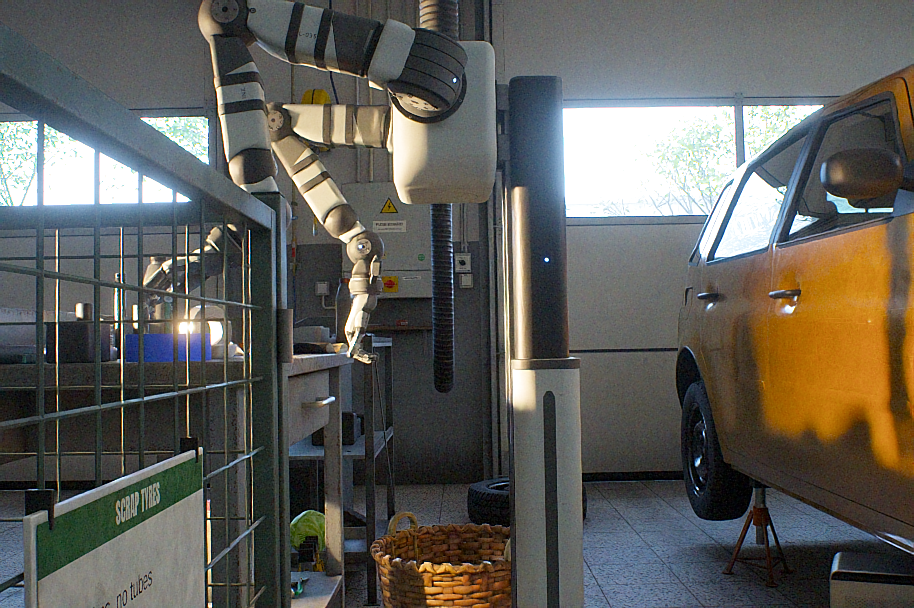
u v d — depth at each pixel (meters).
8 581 0.432
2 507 5.086
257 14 1.320
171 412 1.505
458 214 5.799
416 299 5.778
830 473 2.429
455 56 1.331
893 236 2.061
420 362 5.763
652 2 5.790
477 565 2.332
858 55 5.774
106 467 5.681
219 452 1.048
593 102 5.765
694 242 5.728
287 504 1.049
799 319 2.589
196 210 1.048
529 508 1.454
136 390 1.507
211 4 1.313
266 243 1.010
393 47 1.320
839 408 2.325
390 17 5.850
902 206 2.027
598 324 5.709
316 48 1.321
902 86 2.321
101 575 0.525
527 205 1.484
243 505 1.256
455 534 2.791
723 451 3.480
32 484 5.675
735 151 5.759
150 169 0.647
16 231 5.741
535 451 1.454
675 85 5.768
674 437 5.681
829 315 2.377
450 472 5.735
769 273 2.910
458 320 5.772
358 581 3.418
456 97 1.415
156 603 0.618
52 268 5.731
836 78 5.768
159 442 1.503
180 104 5.771
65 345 1.259
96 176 0.552
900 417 1.994
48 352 1.259
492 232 5.692
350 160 5.814
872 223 2.179
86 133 0.533
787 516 4.463
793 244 2.710
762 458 3.019
